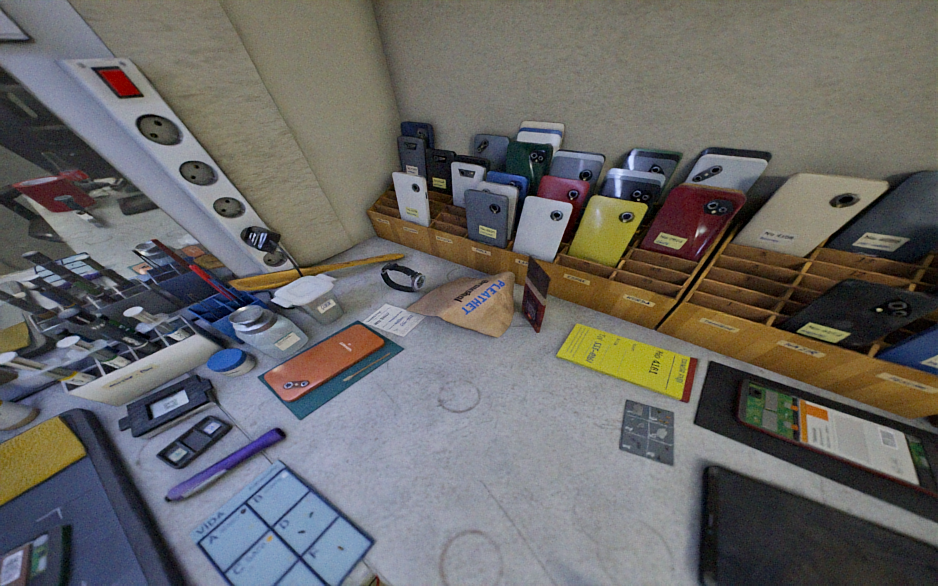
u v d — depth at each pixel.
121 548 0.265
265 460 0.332
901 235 0.331
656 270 0.425
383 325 0.489
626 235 0.419
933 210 0.307
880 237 0.341
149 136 0.356
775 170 0.363
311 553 0.266
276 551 0.268
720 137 0.368
